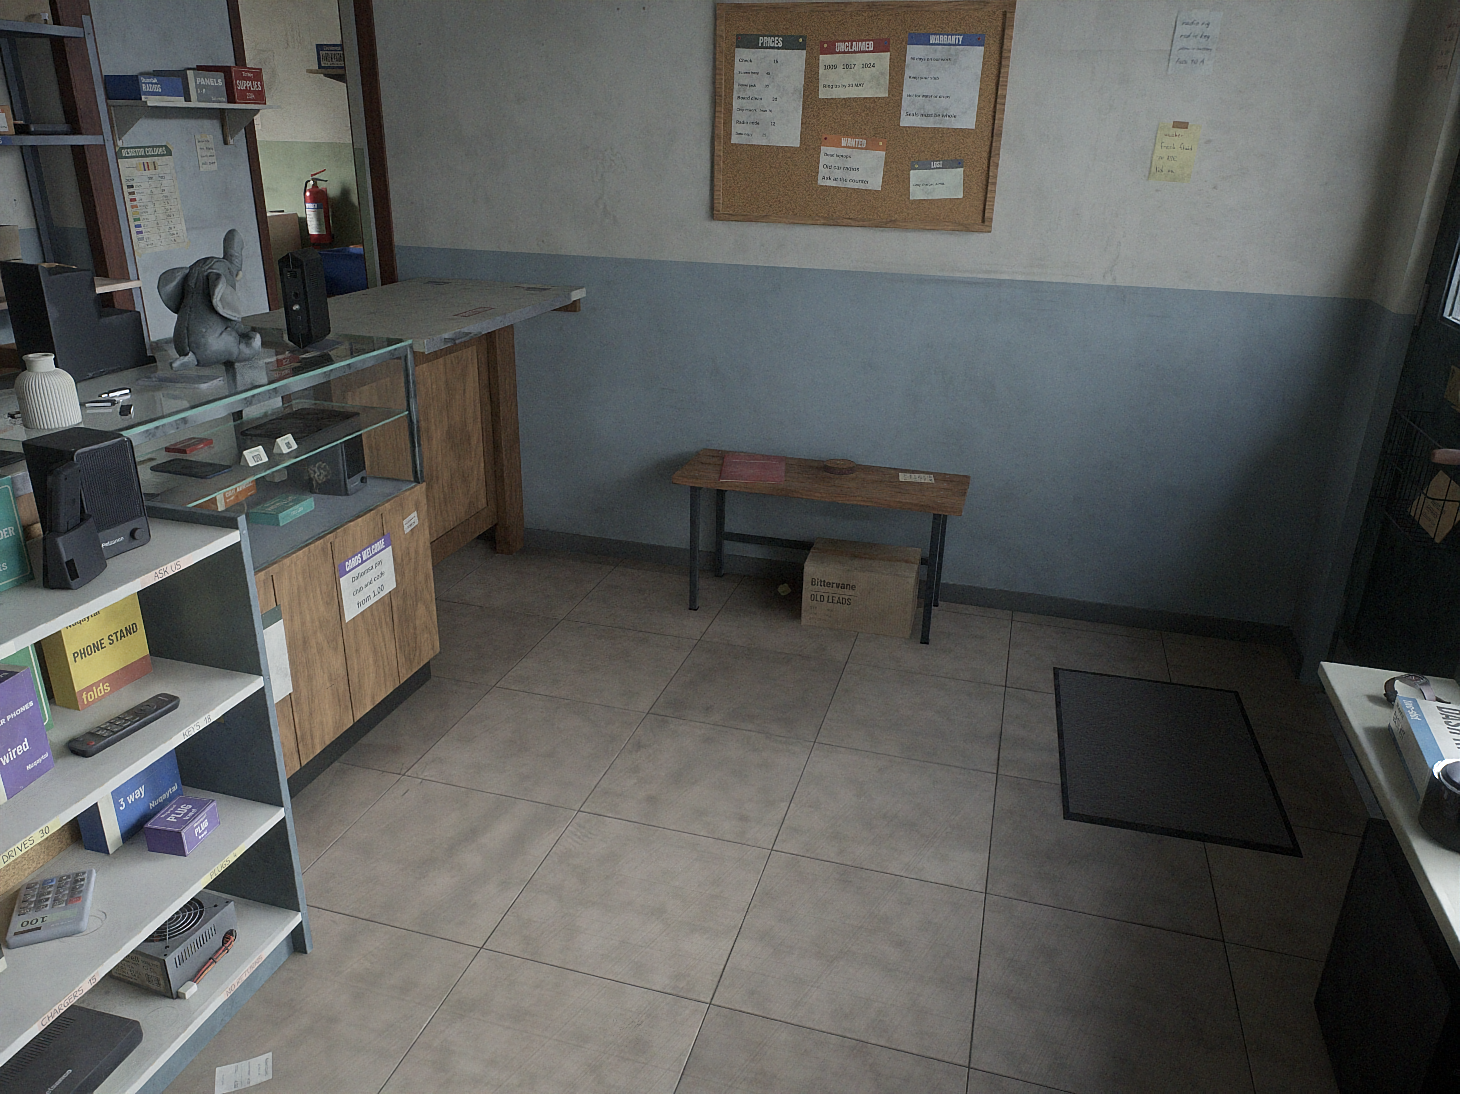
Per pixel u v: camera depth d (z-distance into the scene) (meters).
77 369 2.110
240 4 6.916
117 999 1.735
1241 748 2.687
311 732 2.400
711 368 3.455
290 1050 1.769
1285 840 2.339
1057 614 3.400
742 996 1.898
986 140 2.973
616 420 3.619
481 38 3.290
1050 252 3.038
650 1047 1.789
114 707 1.650
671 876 2.197
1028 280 3.082
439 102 3.402
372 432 2.969
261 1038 1.791
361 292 3.279
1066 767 2.593
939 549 3.390
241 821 1.808
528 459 3.772
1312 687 3.003
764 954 1.995
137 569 1.503
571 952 1.991
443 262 3.596
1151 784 2.531
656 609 3.404
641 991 1.904
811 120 3.087
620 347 3.520
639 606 3.423
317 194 7.079
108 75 4.095
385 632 2.642
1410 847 1.414
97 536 1.483
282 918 1.917
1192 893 2.178
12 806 1.410
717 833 2.332
